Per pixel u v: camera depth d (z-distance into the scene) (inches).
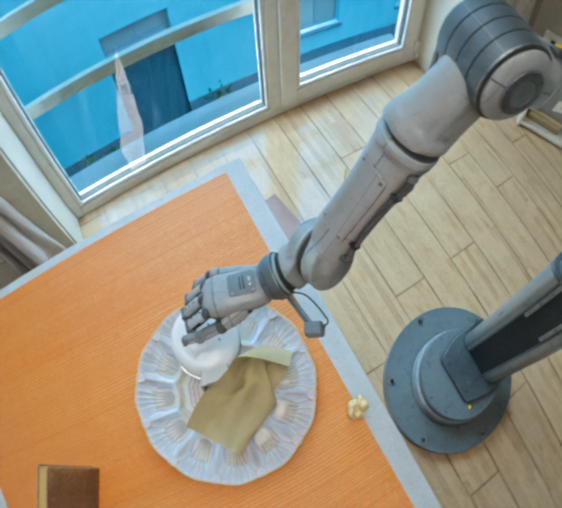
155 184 73.20
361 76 82.15
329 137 76.29
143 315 29.86
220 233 32.54
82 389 27.43
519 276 63.13
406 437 52.70
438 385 51.34
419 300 62.36
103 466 25.00
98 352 28.67
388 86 82.07
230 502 24.07
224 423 25.69
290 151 75.11
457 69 12.19
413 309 61.80
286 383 27.17
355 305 62.52
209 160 74.94
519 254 64.85
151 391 26.87
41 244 54.95
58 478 19.26
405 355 57.04
